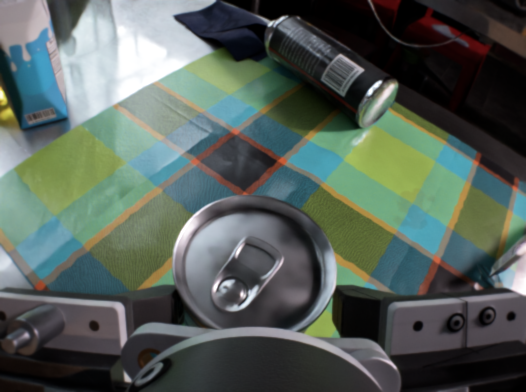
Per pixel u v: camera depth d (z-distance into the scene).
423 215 0.333
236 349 0.051
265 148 0.358
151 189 0.306
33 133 0.330
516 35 0.813
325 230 0.306
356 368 0.055
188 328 0.069
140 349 0.065
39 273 0.241
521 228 0.344
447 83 2.183
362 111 0.365
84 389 0.073
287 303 0.150
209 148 0.347
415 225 0.324
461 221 0.336
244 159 0.344
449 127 0.439
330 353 0.056
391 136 0.402
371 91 0.353
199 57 0.452
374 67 0.368
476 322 0.084
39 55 0.282
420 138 0.410
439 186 0.363
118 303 0.085
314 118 0.400
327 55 0.381
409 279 0.286
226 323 0.141
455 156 0.400
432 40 1.561
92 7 0.522
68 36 0.456
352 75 0.365
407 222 0.324
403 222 0.323
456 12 0.880
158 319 0.131
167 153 0.335
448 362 0.077
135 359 0.065
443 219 0.334
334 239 0.302
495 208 0.356
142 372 0.056
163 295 0.134
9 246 0.250
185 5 0.555
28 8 0.246
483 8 0.881
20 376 0.074
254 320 0.143
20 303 0.082
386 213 0.328
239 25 0.483
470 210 0.348
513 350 0.079
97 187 0.299
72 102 0.366
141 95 0.385
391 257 0.297
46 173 0.300
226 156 0.344
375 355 0.063
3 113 0.343
